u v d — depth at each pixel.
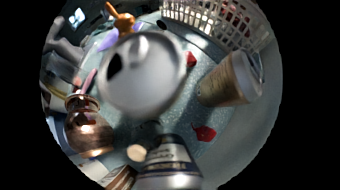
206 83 0.091
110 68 0.053
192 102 0.134
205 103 0.101
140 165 0.077
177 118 0.125
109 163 0.062
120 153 0.091
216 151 0.066
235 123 0.085
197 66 0.164
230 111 0.110
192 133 0.109
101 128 0.067
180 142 0.072
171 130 0.117
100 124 0.071
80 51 0.221
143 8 1.899
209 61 0.167
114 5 1.156
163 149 0.054
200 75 0.154
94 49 0.259
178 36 0.211
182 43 0.196
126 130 0.120
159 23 0.191
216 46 0.188
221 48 0.180
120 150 0.095
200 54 0.177
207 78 0.092
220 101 0.063
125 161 0.079
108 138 0.068
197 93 0.121
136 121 0.128
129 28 0.105
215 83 0.068
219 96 0.062
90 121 0.057
